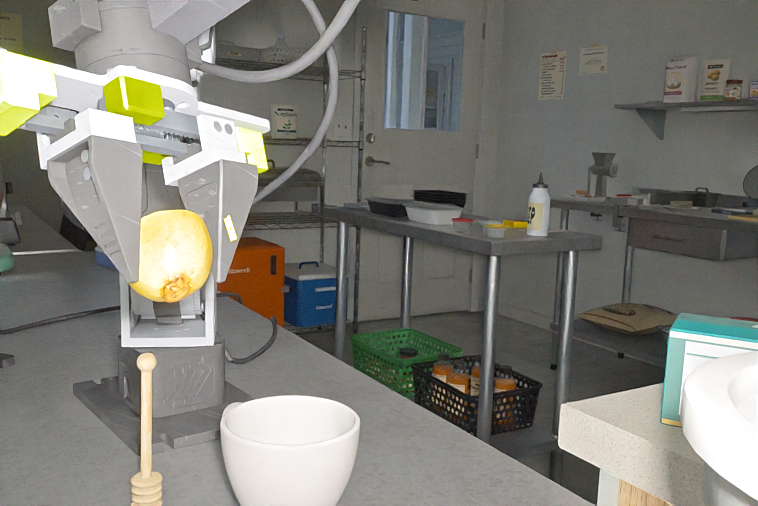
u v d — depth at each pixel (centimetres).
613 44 405.5
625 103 400.5
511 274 486.4
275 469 43.8
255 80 38.7
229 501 51.4
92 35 35.0
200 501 51.2
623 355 402.3
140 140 36.0
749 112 340.4
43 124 31.8
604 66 411.5
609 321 349.4
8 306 105.4
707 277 363.0
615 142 407.6
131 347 64.5
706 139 359.8
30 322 97.1
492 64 481.6
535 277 467.1
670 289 381.6
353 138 434.5
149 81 34.1
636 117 394.7
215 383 66.5
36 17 341.2
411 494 53.3
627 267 394.6
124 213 32.2
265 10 397.2
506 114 483.1
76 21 34.1
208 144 37.7
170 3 34.9
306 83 415.7
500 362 386.3
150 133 36.5
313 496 45.0
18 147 345.1
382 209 253.0
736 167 347.2
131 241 32.5
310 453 43.9
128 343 63.9
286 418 52.2
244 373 79.3
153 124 35.5
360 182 390.6
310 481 44.4
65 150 32.0
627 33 397.1
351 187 438.7
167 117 36.4
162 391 63.4
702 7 358.3
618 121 405.1
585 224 429.2
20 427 62.8
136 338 64.0
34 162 349.6
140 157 32.9
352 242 444.4
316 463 44.2
